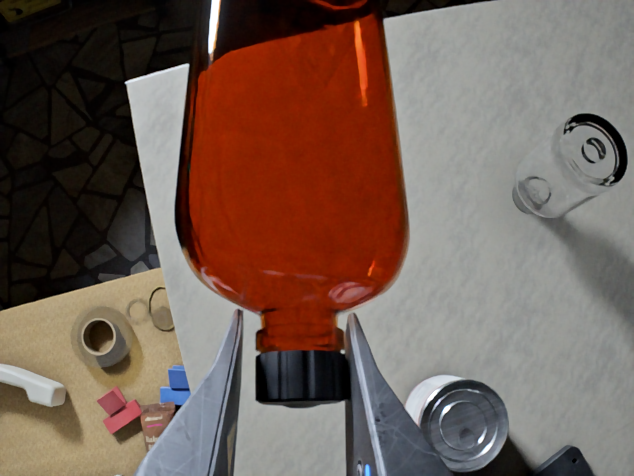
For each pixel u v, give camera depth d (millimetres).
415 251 466
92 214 1398
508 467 422
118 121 1460
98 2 1480
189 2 1554
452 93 501
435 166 484
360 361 159
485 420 368
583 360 443
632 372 440
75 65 1504
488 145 489
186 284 458
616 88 507
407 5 1556
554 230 471
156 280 738
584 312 453
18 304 1339
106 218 1395
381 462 128
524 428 430
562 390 437
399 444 133
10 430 685
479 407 369
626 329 450
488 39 517
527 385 439
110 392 674
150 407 679
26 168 1429
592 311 454
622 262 464
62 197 1408
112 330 721
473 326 451
